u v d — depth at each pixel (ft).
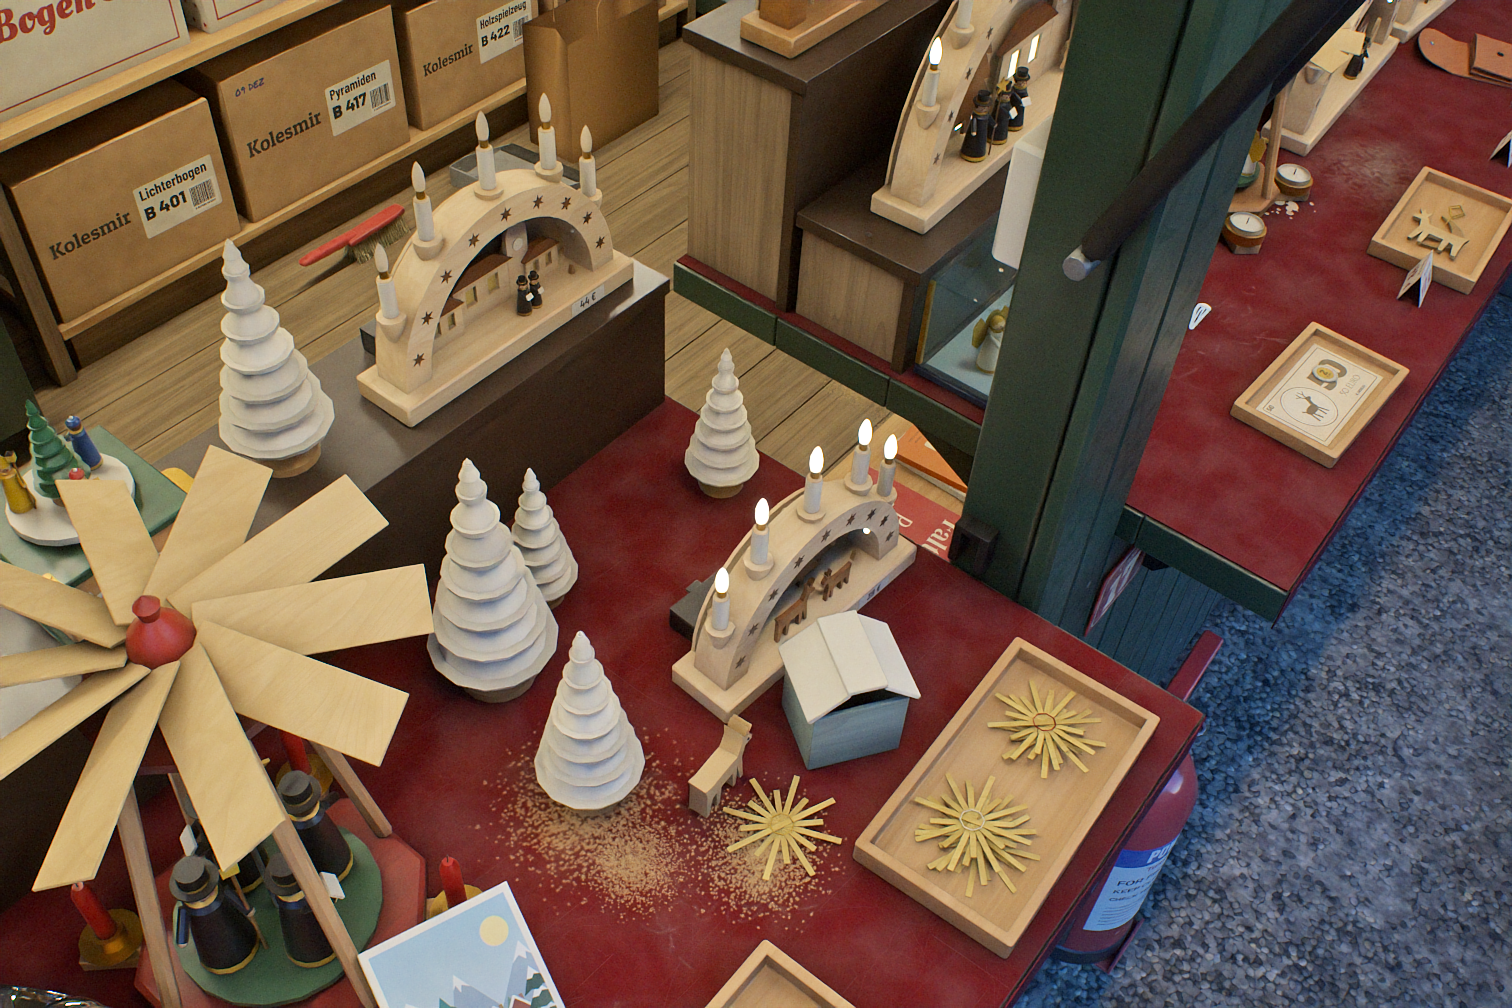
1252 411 4.360
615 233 9.859
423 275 3.355
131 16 7.760
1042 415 3.394
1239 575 3.980
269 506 3.289
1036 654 3.622
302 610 2.322
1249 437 4.353
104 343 8.650
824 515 3.438
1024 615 3.804
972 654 3.702
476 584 3.222
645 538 3.930
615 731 3.157
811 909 3.168
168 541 2.385
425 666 3.584
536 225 3.797
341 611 2.332
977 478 3.672
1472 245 5.128
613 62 10.227
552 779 3.233
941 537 6.028
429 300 3.375
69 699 2.199
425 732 3.445
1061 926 3.168
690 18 11.730
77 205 7.984
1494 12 6.548
